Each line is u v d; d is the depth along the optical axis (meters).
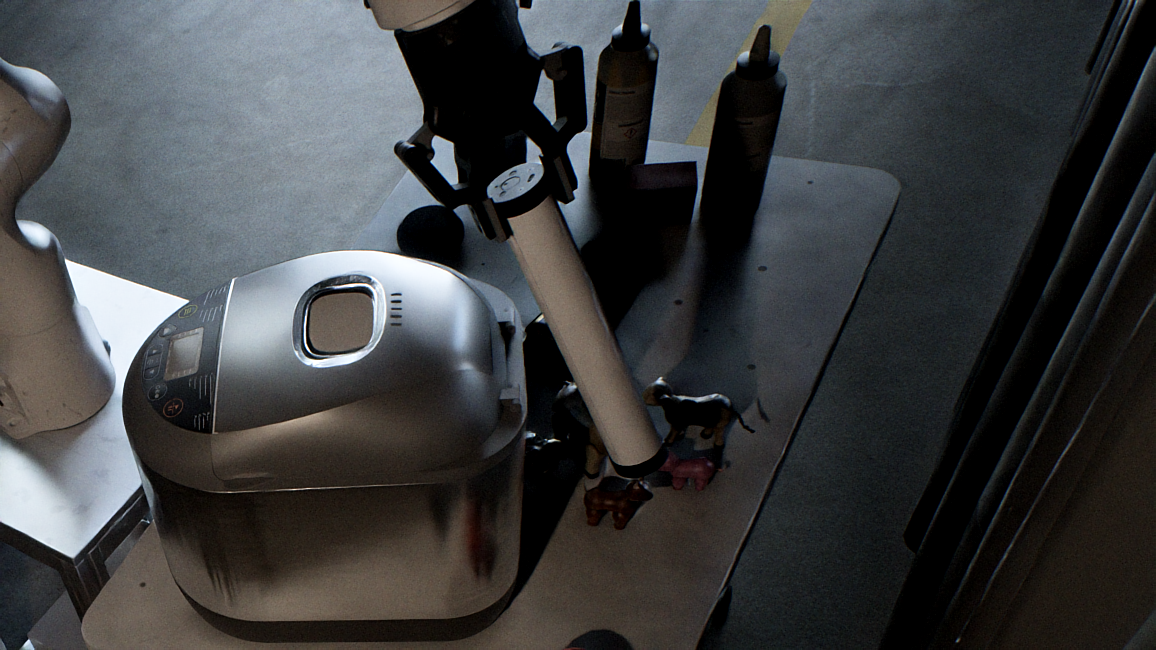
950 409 2.033
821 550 1.935
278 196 2.834
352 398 0.939
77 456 1.455
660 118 2.665
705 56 2.756
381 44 3.109
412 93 2.948
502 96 0.832
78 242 2.920
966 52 2.550
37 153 1.264
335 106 2.995
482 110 0.833
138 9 3.529
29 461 1.470
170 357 1.052
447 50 0.797
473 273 1.444
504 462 0.961
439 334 0.956
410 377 0.937
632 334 1.325
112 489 1.408
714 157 1.346
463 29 0.787
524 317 1.380
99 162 3.103
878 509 1.954
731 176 1.345
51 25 3.601
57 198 3.053
